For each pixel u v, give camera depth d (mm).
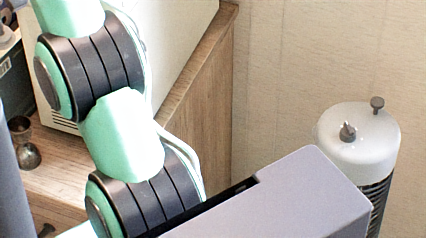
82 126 897
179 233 752
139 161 888
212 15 1744
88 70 860
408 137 1901
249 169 2204
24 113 1570
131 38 878
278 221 759
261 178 791
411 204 2054
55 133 1568
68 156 1532
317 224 757
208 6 1702
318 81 1888
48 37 871
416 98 1812
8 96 1504
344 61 1818
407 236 2144
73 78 855
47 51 866
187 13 1593
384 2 1670
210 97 1834
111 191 878
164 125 1579
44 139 1559
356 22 1731
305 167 799
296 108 1976
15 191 579
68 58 856
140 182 886
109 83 874
